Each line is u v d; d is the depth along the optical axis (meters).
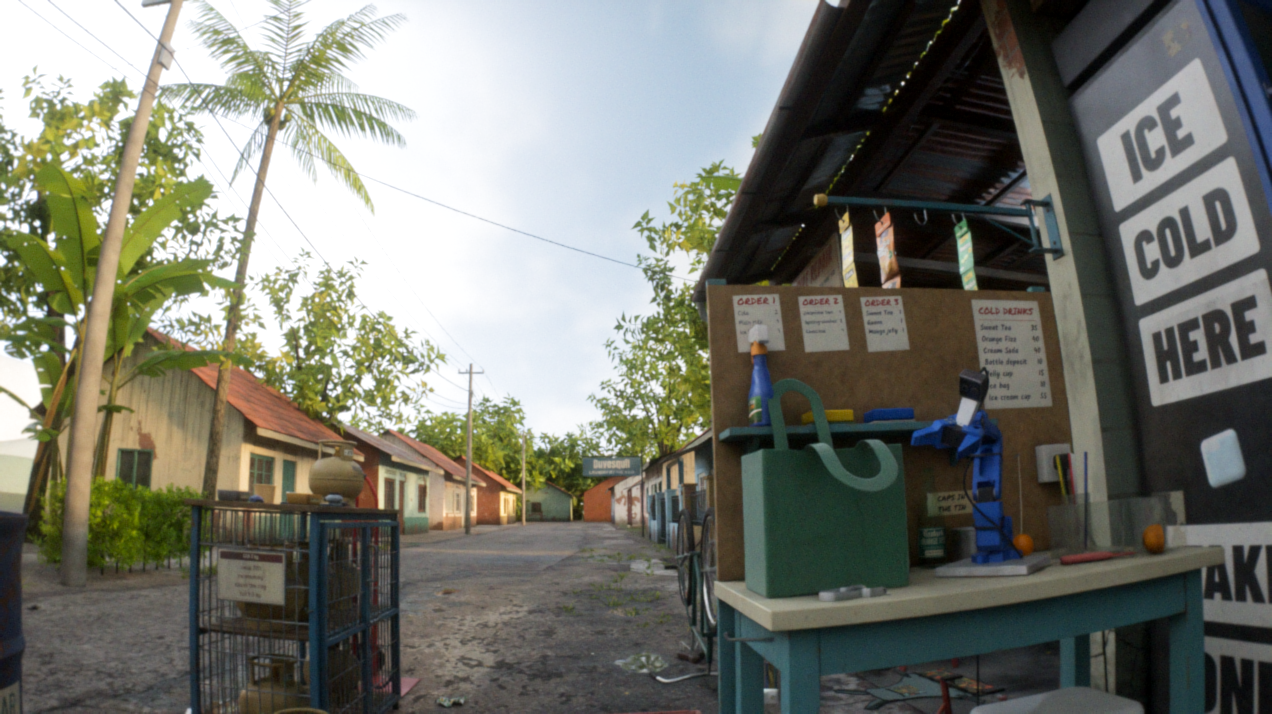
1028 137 1.804
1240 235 1.132
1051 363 1.474
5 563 1.047
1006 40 1.861
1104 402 1.545
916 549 1.357
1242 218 1.123
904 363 1.452
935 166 3.635
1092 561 1.057
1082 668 1.250
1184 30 1.220
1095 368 1.565
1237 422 1.147
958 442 1.015
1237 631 1.089
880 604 0.913
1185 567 0.944
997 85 2.825
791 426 1.294
